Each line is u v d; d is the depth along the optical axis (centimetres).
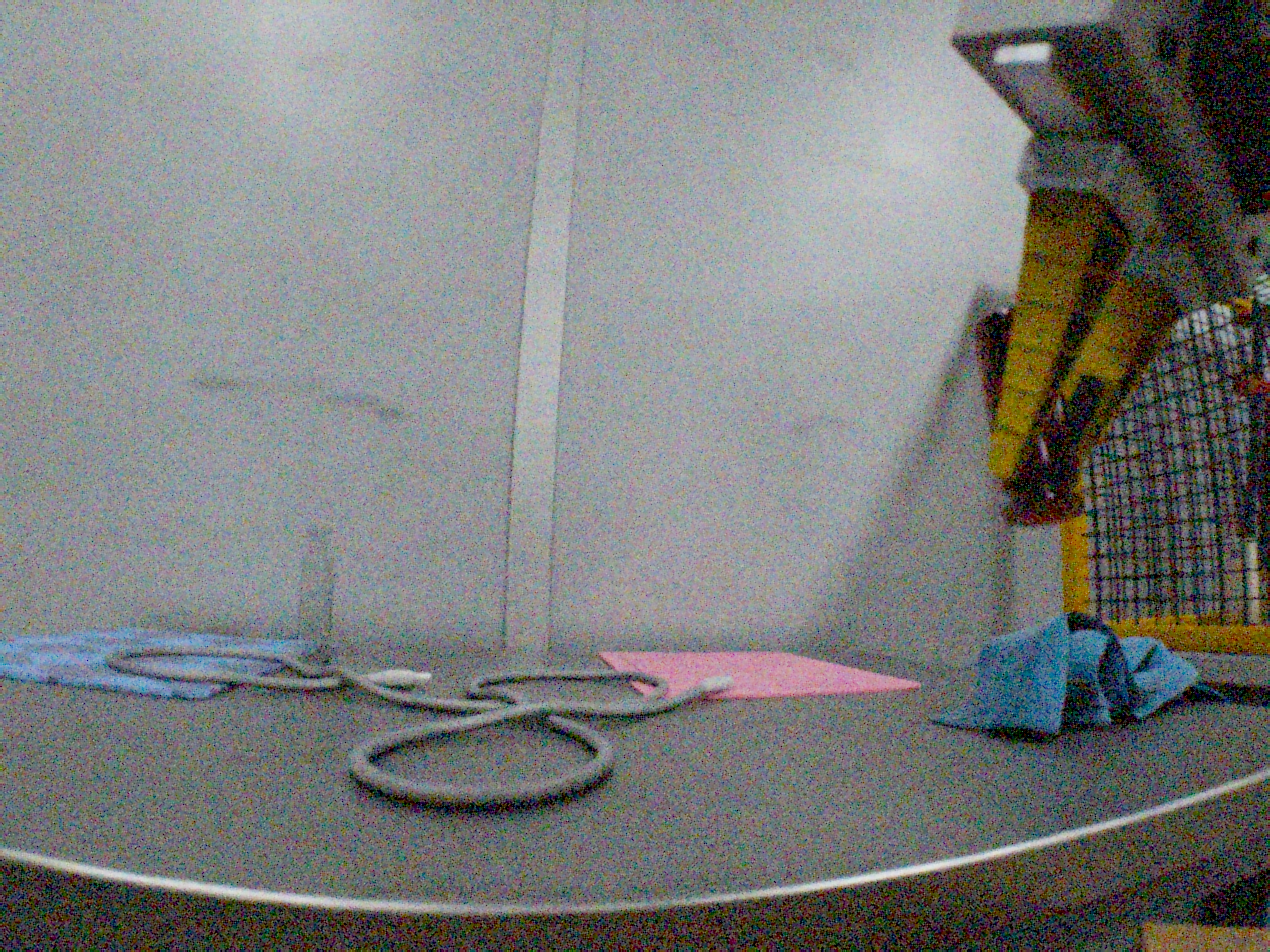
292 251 74.6
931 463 86.9
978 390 90.4
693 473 80.1
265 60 77.4
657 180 85.4
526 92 83.9
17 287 66.5
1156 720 28.7
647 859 16.0
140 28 74.3
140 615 65.2
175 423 69.0
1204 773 19.1
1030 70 9.1
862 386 86.5
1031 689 28.3
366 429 73.5
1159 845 16.4
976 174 97.5
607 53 87.4
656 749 28.5
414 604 71.8
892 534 84.1
